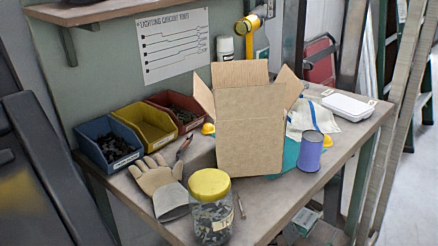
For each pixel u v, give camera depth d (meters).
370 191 1.311
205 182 0.584
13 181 0.669
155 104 1.003
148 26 0.990
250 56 0.889
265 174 0.791
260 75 0.846
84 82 0.896
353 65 1.236
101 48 0.902
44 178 0.685
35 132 0.699
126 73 0.985
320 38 1.933
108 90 0.958
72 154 0.935
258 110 0.702
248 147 0.747
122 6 0.680
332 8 1.947
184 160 0.866
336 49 1.948
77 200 0.704
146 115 1.036
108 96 0.964
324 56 1.875
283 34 1.396
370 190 1.310
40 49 0.789
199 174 0.605
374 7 2.447
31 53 0.826
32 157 0.685
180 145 0.889
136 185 0.785
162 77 1.090
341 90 1.208
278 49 1.647
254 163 0.771
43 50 0.794
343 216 1.769
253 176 0.795
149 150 0.894
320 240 1.393
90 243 0.693
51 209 0.691
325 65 1.905
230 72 0.843
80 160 0.901
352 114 0.991
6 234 0.637
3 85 0.737
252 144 0.744
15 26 0.783
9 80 0.744
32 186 0.685
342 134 0.942
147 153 0.901
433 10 1.124
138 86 1.031
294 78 0.741
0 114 0.674
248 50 0.880
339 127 0.977
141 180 0.771
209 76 1.260
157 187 0.739
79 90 0.893
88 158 0.896
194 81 0.751
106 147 0.889
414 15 0.966
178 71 1.134
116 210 1.196
